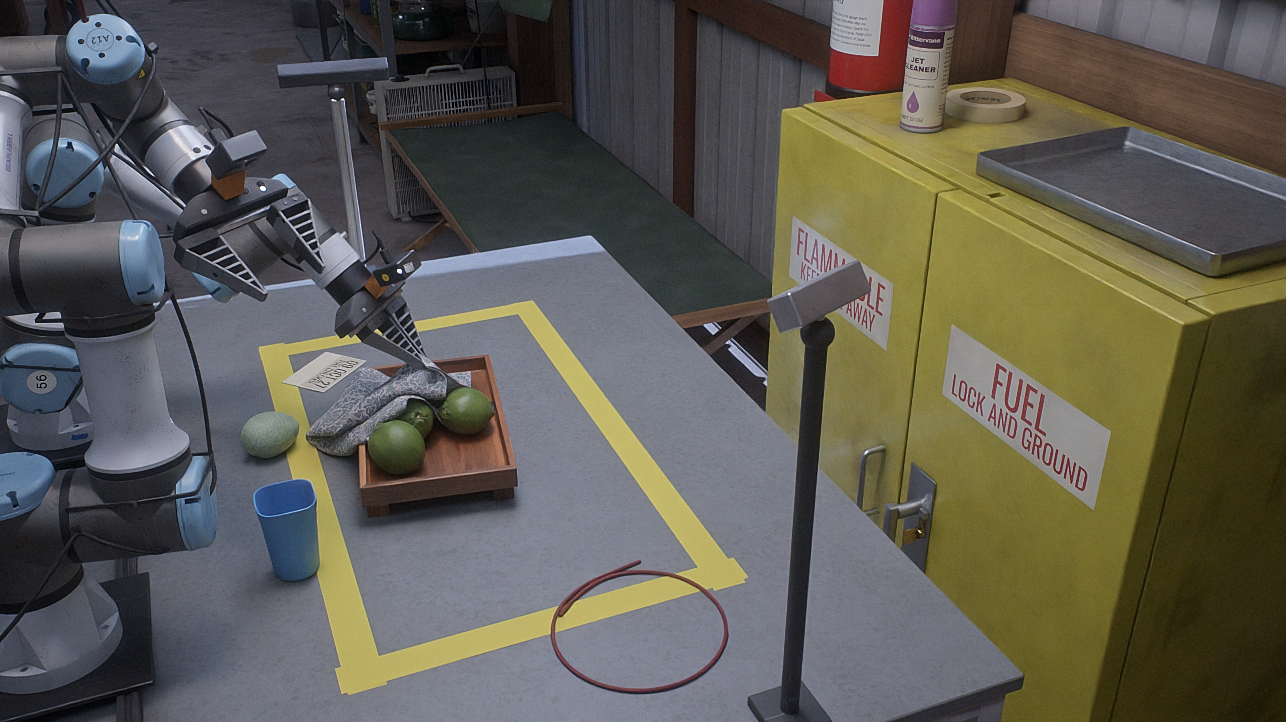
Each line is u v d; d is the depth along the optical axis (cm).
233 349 178.4
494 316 188.1
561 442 154.3
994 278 146.6
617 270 204.3
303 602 126.0
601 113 438.5
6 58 106.0
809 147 183.5
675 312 284.4
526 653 118.7
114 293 99.8
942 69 171.6
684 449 152.6
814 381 92.4
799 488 97.6
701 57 348.1
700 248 316.9
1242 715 160.0
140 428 105.2
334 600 126.2
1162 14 177.2
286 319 187.6
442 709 112.0
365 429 143.3
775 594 126.7
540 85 445.5
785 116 188.9
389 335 145.7
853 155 171.9
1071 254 135.6
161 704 113.0
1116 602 137.1
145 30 744.2
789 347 202.7
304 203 120.2
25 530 105.3
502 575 129.8
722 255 312.2
